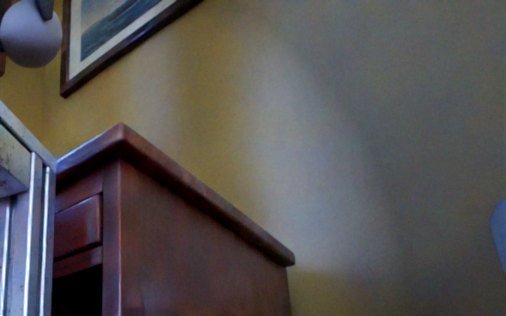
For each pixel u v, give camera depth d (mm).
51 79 1279
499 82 522
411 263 523
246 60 767
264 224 689
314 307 606
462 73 542
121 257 347
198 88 844
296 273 635
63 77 1187
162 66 933
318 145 640
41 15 378
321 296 601
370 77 603
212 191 452
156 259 382
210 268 452
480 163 507
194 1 876
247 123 745
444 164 524
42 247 360
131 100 990
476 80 533
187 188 420
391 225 546
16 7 380
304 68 678
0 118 321
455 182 513
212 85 819
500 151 502
